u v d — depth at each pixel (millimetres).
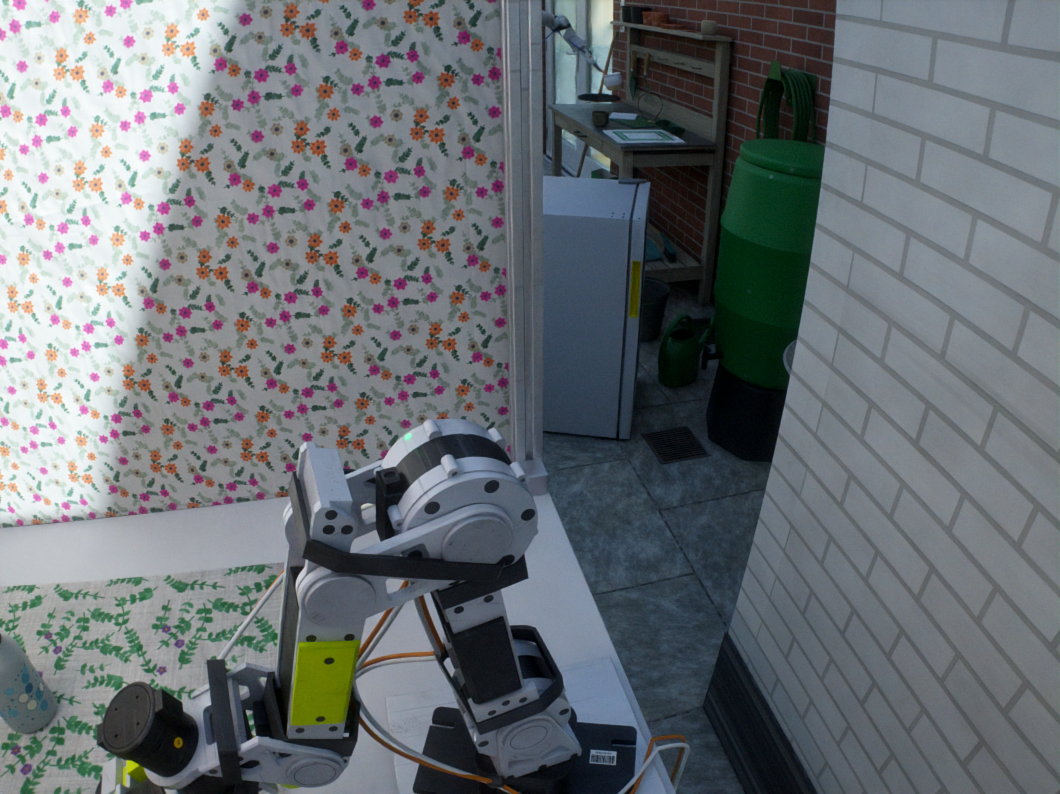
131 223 787
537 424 1023
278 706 490
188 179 780
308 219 842
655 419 2802
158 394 910
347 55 753
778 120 2744
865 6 798
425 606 534
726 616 1937
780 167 2029
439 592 425
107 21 658
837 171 954
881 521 960
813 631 1166
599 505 2375
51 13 633
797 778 1214
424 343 964
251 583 885
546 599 866
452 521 393
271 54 731
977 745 741
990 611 731
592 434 2686
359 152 815
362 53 756
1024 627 672
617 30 4294
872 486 976
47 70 664
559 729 547
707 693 1649
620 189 2530
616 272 2337
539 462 1045
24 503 940
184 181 780
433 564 397
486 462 407
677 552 2172
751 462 2546
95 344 851
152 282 832
